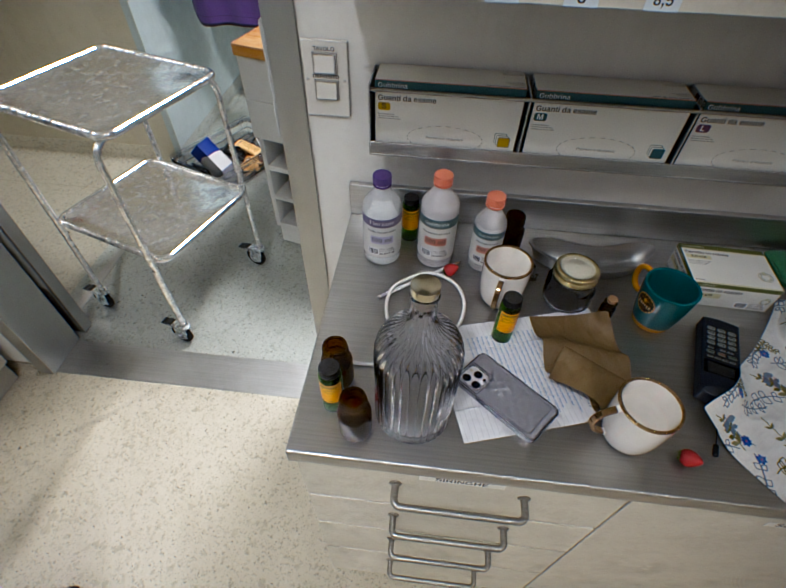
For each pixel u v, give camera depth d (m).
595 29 0.705
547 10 0.694
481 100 0.732
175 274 2.123
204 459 1.552
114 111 1.293
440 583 1.068
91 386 1.728
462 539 0.915
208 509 1.446
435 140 0.792
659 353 0.772
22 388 1.717
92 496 1.466
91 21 2.181
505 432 0.672
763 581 0.896
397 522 0.875
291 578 1.326
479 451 0.653
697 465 0.626
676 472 0.638
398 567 1.158
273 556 1.362
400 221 0.845
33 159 2.728
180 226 1.654
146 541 1.383
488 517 0.684
